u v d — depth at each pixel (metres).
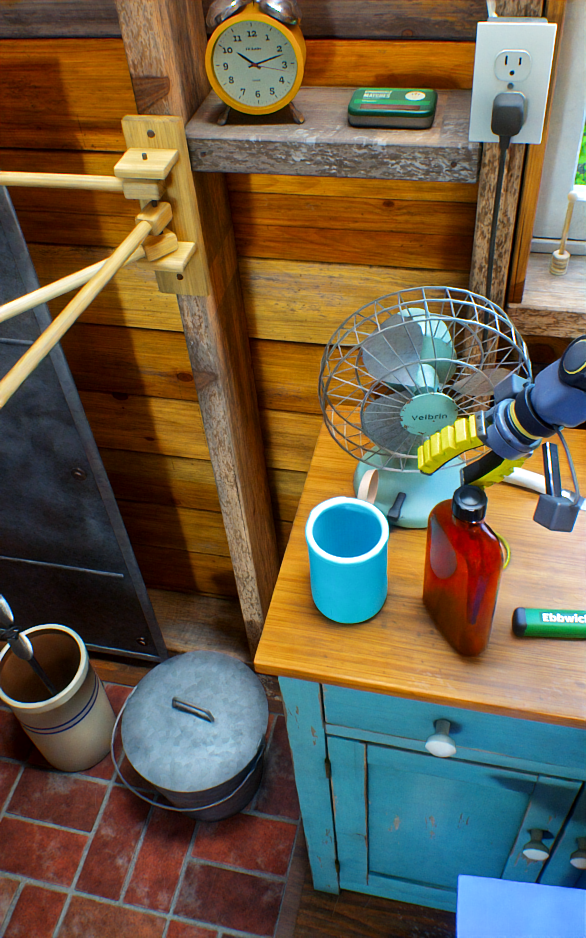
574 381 0.621
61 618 1.772
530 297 0.993
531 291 1.001
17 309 0.892
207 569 1.835
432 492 0.998
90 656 1.876
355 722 0.963
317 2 0.932
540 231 1.038
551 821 1.039
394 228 1.116
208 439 1.287
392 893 1.405
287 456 1.502
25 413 1.298
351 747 1.014
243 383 1.311
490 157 0.861
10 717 1.777
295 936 1.440
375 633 0.894
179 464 1.590
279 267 1.206
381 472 1.025
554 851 1.109
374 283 1.188
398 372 0.845
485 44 0.747
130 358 1.413
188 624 1.865
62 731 1.548
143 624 1.707
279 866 1.523
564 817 1.022
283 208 1.133
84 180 0.935
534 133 0.794
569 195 0.950
